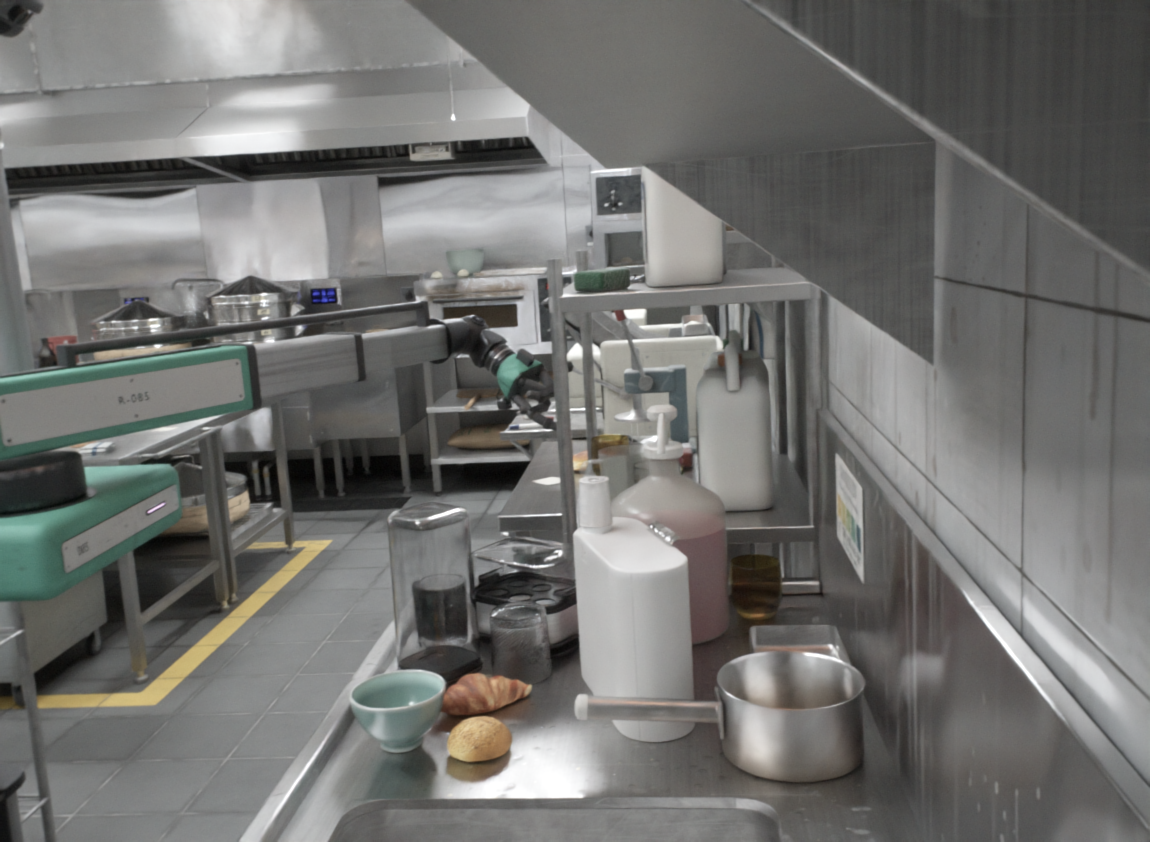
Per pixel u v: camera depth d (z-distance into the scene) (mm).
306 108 6107
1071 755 649
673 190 1815
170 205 6933
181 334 1541
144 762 3254
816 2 139
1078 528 688
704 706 1260
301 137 5782
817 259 1010
